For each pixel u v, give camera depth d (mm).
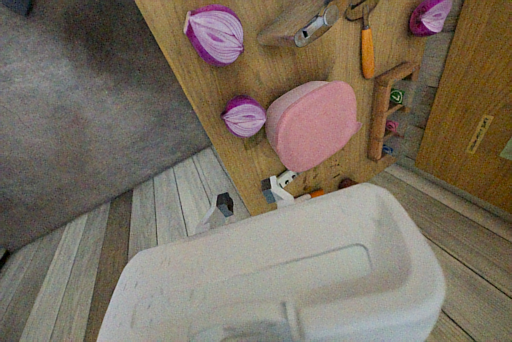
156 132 1169
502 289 471
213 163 1199
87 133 1024
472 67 454
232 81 338
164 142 1218
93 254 947
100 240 1003
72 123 977
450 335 443
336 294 85
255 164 453
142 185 1255
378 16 402
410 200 687
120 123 1066
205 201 983
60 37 821
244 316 86
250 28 310
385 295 76
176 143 1254
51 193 1087
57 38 819
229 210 184
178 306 116
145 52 965
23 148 943
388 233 98
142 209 1082
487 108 467
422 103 606
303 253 109
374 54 447
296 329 84
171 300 121
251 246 124
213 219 176
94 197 1197
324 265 103
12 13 739
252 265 115
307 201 135
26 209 1072
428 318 72
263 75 357
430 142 625
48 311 793
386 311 72
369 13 390
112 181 1197
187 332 101
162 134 1190
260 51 334
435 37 500
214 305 109
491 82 439
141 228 978
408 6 423
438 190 684
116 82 973
